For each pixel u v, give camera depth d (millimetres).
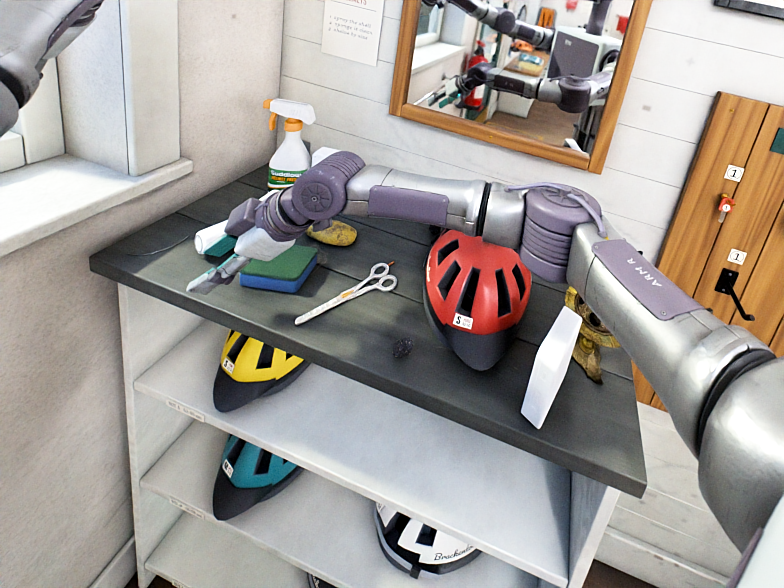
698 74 671
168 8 576
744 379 206
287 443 592
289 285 547
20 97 222
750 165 664
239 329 506
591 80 699
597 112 709
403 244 693
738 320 728
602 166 715
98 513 682
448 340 505
